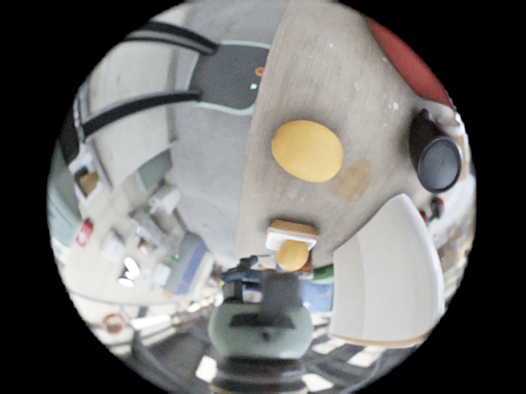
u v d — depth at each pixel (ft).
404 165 0.321
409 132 0.185
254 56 0.822
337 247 1.079
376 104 0.219
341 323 0.422
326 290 10.513
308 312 0.200
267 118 0.459
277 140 0.374
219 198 4.763
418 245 0.183
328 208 0.743
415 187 0.338
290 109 0.404
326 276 1.387
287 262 0.759
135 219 2.790
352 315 0.390
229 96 1.446
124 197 2.424
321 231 0.935
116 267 1.629
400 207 0.402
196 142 3.122
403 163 0.319
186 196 5.342
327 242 1.040
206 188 4.530
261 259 1.775
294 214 0.862
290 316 0.179
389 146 0.319
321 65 0.201
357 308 0.397
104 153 0.650
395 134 0.256
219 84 1.266
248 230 1.179
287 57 0.211
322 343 11.243
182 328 4.796
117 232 2.071
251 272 0.398
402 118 0.169
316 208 0.770
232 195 4.449
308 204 0.764
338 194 0.645
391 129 0.255
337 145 0.311
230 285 0.336
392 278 0.271
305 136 0.311
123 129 0.919
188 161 3.732
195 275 8.530
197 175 4.134
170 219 6.123
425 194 0.291
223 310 0.198
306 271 0.934
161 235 4.107
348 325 0.346
